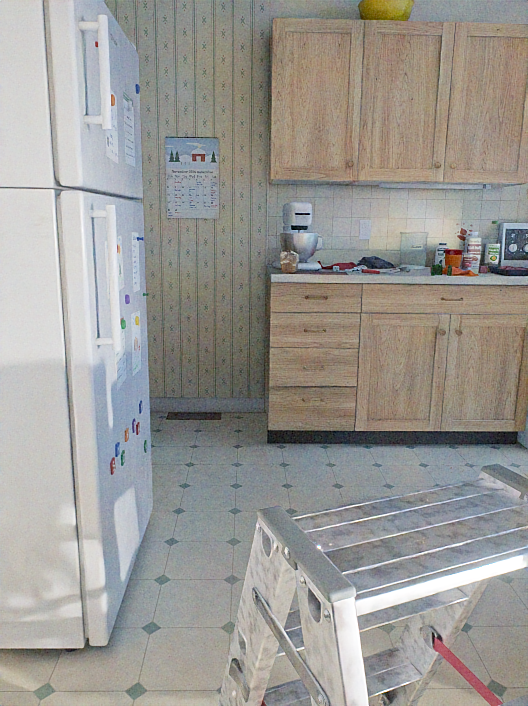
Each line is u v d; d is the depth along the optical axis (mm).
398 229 3315
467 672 984
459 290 2803
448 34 2797
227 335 3437
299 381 2889
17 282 1292
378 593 626
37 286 1295
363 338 2846
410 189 3265
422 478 2645
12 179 1242
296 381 2888
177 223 3282
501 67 2844
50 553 1448
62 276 1303
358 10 3052
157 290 3366
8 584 1465
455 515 796
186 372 3483
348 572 665
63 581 1467
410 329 2849
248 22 3053
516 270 2794
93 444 1386
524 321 2846
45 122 1217
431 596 972
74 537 1440
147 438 2107
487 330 2860
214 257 3330
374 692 1068
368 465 2780
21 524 1428
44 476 1400
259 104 3147
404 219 3303
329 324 2826
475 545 722
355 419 2942
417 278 2749
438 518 788
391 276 2745
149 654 1546
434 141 2909
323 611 612
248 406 3533
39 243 1274
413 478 2644
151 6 3025
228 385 3507
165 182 3229
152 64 3089
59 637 1504
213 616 1699
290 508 2351
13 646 1507
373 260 3241
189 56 3084
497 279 2759
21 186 1247
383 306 2812
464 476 2672
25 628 1496
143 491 2032
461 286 2798
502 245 3273
